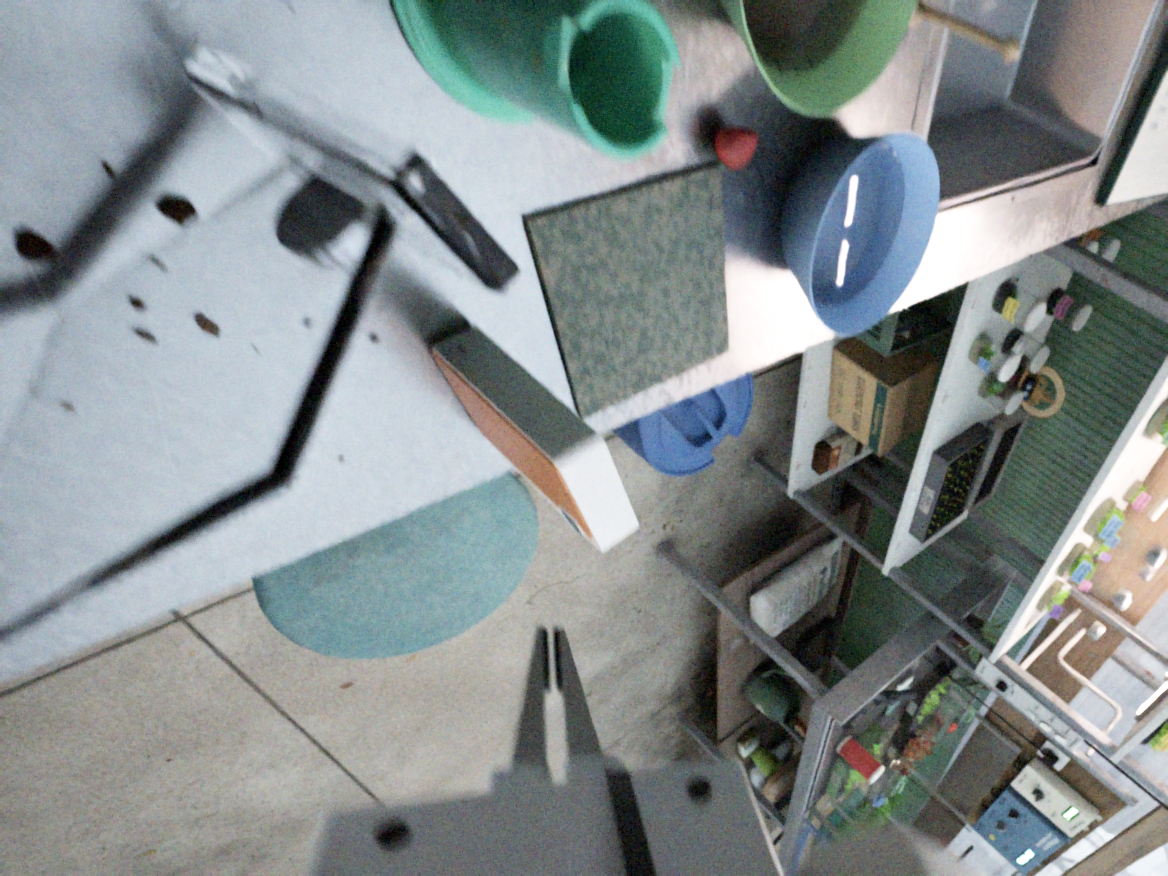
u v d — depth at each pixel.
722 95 0.411
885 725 2.555
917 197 0.543
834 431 2.079
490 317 0.392
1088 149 0.800
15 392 0.270
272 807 1.633
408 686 1.711
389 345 0.362
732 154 0.417
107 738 1.241
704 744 2.969
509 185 0.355
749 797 0.172
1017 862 2.365
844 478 2.518
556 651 0.232
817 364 1.795
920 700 2.522
